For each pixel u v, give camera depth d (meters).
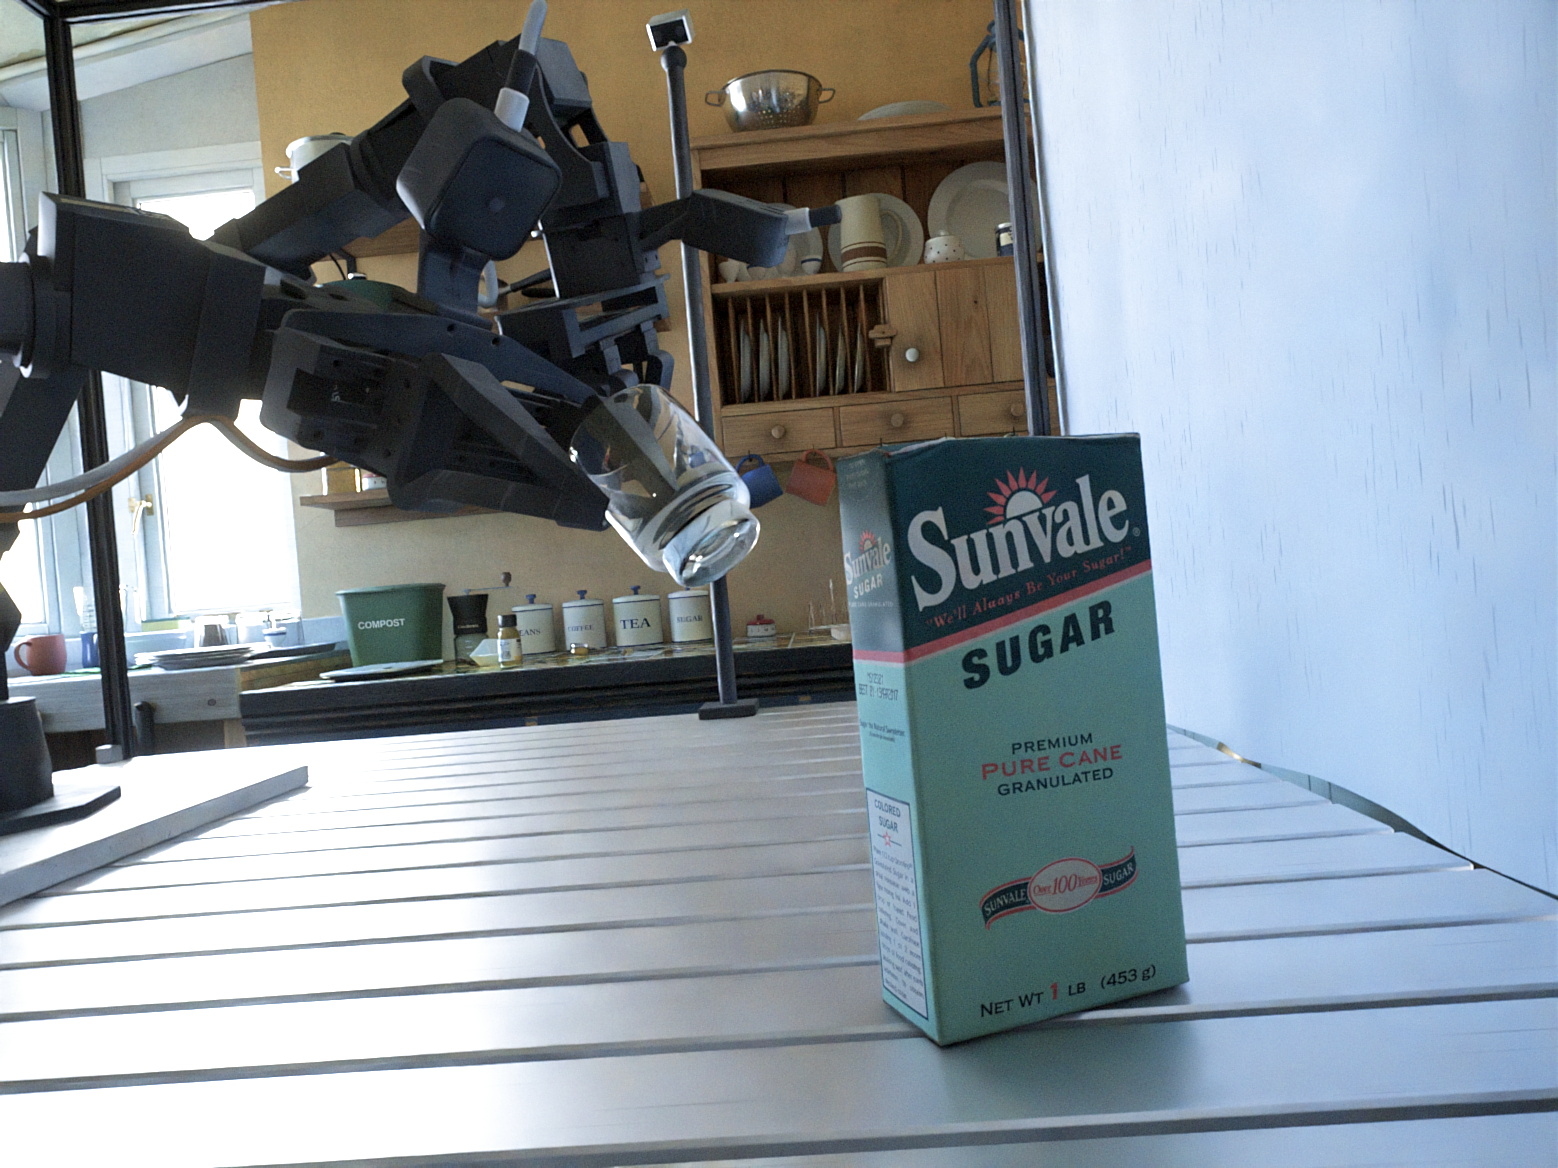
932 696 0.307
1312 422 0.577
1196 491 0.754
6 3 2.422
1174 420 0.777
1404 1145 0.240
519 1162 0.270
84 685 2.086
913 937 0.315
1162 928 0.331
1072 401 1.112
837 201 2.388
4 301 0.381
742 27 2.569
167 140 2.759
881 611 0.318
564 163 0.512
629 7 2.580
